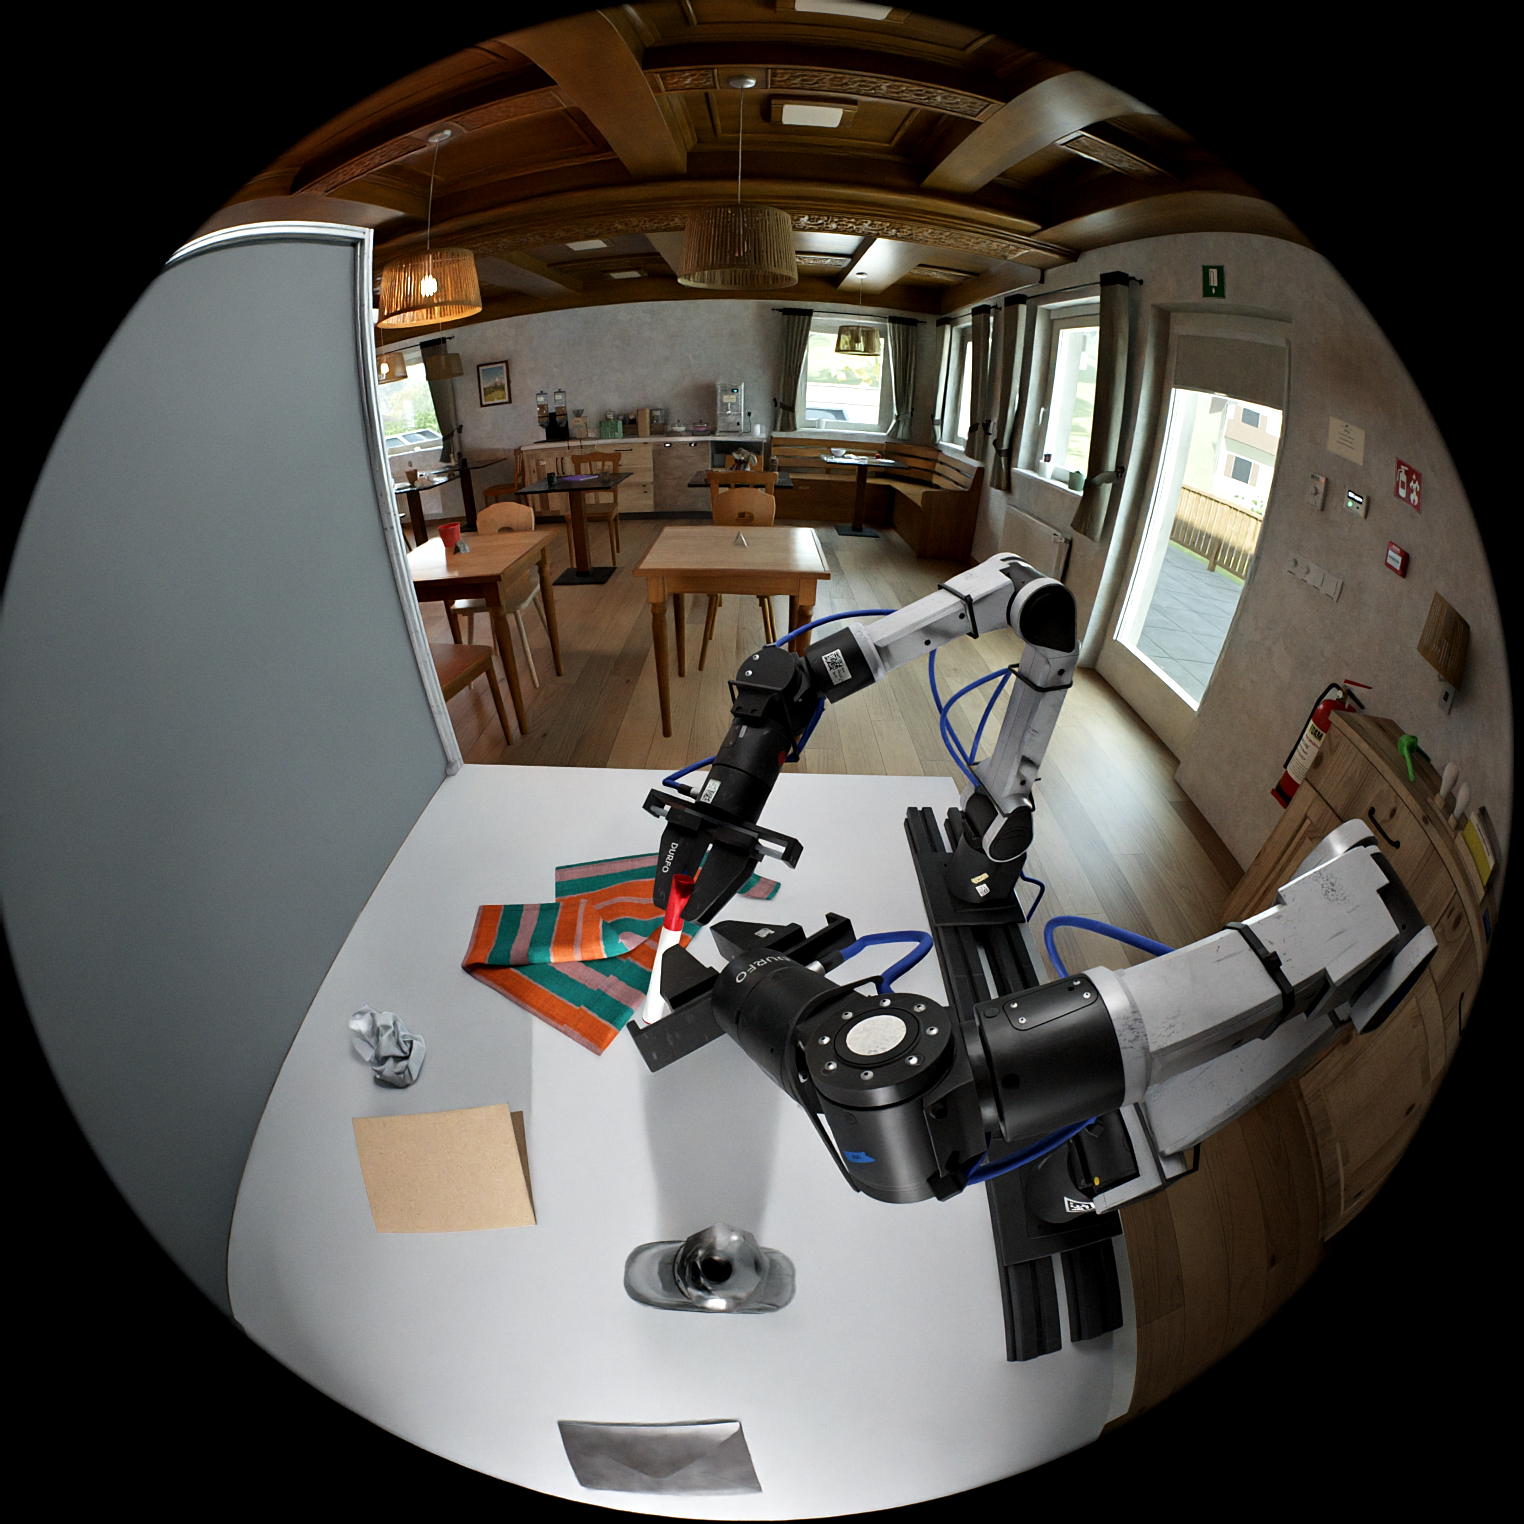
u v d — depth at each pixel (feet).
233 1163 1.180
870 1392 0.940
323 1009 1.888
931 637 1.586
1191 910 5.251
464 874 2.580
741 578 6.540
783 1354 1.071
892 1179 0.588
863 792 3.164
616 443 17.416
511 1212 1.370
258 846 1.685
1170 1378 1.231
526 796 3.077
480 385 17.464
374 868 2.463
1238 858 5.792
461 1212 1.334
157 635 1.156
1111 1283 1.025
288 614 1.805
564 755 7.488
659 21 1.889
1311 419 3.696
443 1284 1.134
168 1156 0.842
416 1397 0.701
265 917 1.692
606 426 17.412
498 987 2.087
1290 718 4.949
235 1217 1.028
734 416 17.696
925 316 16.079
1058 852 6.084
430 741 3.011
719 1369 1.027
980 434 13.749
